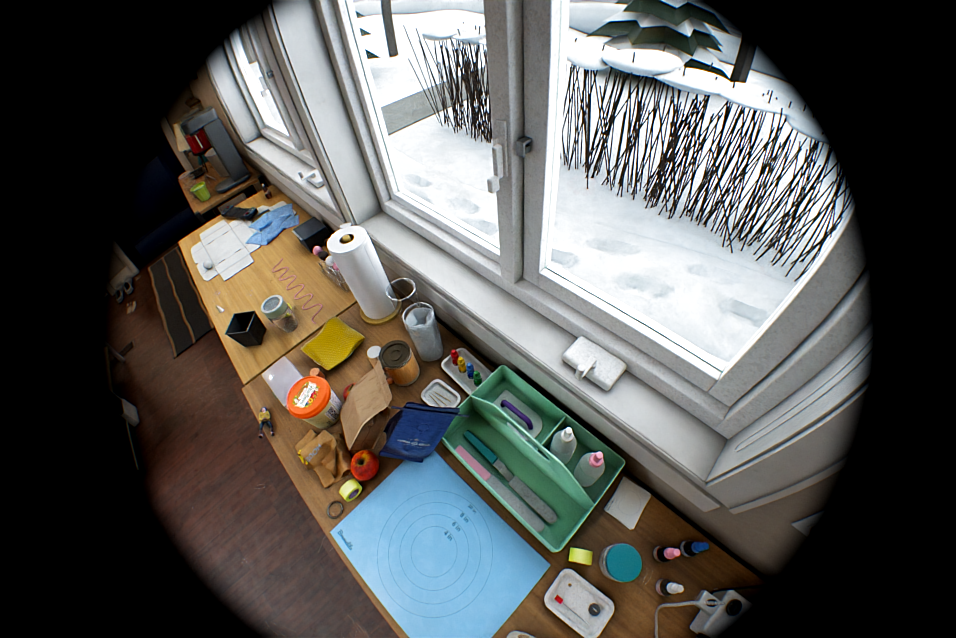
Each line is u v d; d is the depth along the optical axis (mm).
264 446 1670
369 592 643
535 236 712
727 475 504
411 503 748
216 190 1726
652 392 685
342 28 705
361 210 1092
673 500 706
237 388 1894
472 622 602
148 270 2713
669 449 614
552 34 417
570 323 766
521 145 553
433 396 905
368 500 757
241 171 1751
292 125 1350
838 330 347
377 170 1020
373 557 683
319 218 1459
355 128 916
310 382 832
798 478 380
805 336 415
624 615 586
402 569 667
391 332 1048
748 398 531
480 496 749
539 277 793
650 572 627
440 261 972
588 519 702
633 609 590
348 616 1207
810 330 404
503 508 731
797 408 398
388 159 994
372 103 861
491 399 885
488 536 697
